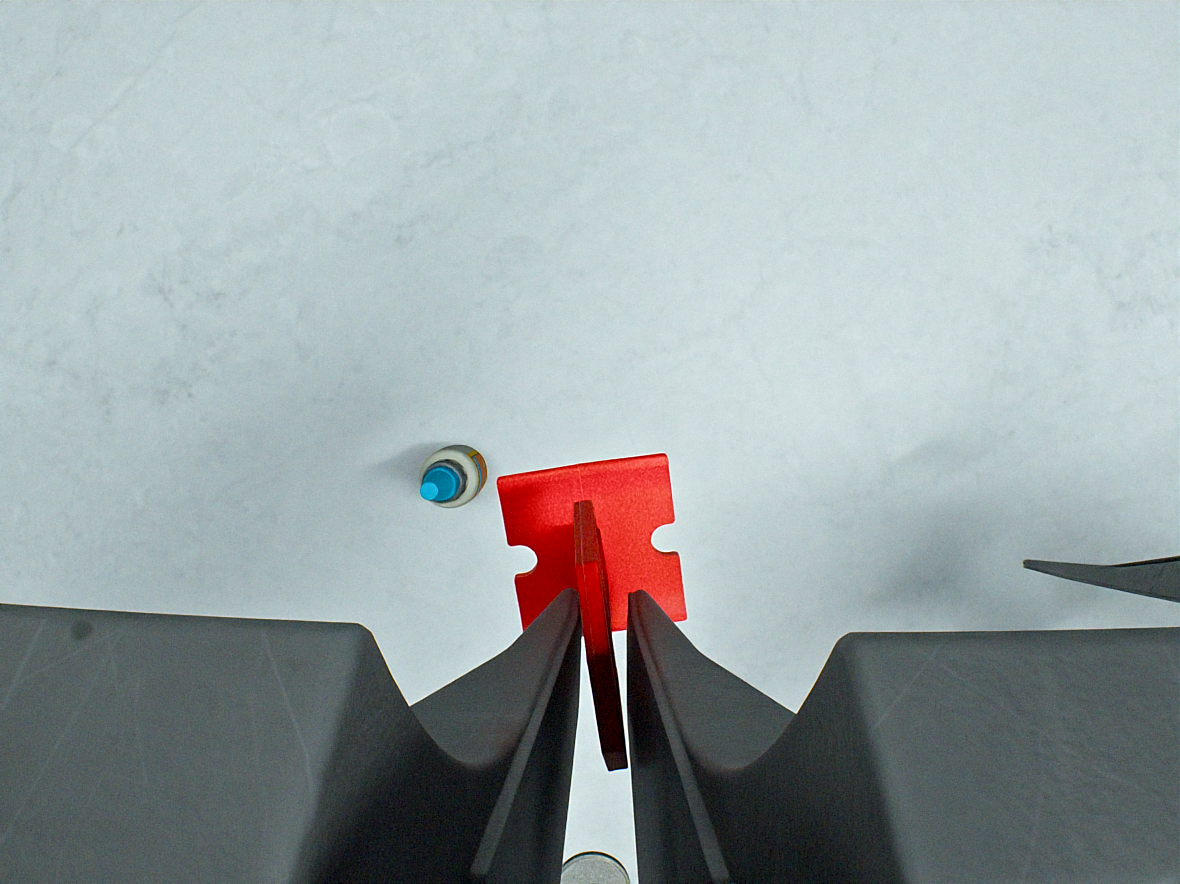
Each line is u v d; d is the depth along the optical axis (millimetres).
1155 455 443
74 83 434
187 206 437
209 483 443
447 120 435
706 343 440
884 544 445
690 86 434
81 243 437
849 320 440
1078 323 440
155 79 434
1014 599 446
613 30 433
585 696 448
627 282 439
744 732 75
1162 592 255
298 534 444
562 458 442
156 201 436
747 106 435
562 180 436
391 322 439
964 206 437
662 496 154
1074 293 439
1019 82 434
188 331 439
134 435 442
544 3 432
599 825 451
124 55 433
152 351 440
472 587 445
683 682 91
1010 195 437
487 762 59
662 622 117
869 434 442
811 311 439
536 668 95
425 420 442
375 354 440
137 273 438
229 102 434
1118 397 441
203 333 440
